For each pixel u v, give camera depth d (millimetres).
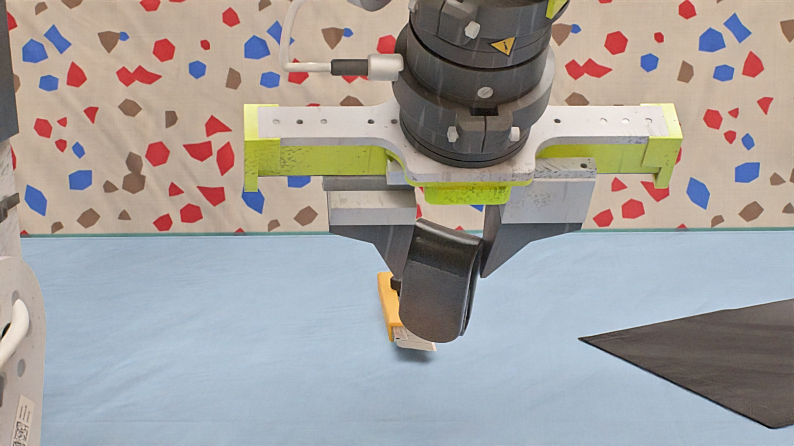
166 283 1243
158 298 1199
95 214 1405
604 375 993
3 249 516
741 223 1376
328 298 1188
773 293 1174
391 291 1146
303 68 612
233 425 917
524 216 670
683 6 1336
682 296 1172
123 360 1046
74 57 1374
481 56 584
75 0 1362
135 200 1400
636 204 1377
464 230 1391
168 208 1400
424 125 615
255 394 971
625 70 1351
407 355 1043
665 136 654
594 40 1346
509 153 634
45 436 906
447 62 592
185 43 1366
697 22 1338
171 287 1230
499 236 686
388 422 916
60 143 1392
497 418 919
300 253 1332
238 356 1049
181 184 1395
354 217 662
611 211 1380
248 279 1250
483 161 629
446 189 635
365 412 934
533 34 584
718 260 1277
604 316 1124
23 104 1386
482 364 1020
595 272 1247
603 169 668
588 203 667
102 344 1083
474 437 889
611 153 660
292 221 1397
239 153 1386
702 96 1352
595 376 991
